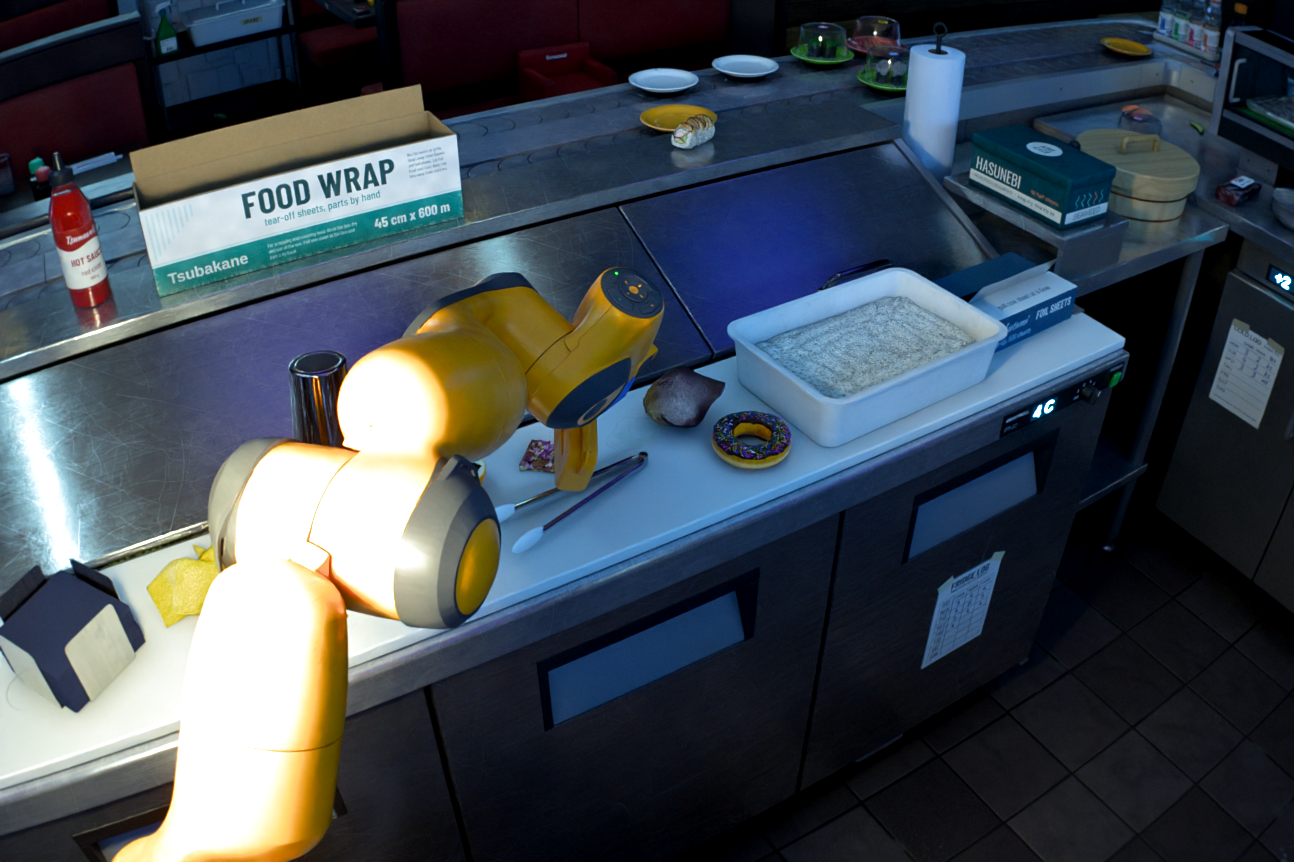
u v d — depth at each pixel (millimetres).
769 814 1952
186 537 1330
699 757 1568
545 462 1358
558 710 1339
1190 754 1993
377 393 727
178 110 5073
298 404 1065
